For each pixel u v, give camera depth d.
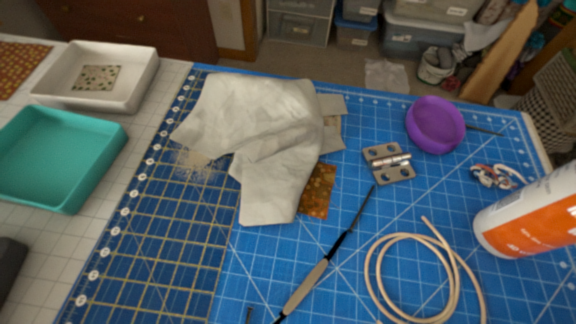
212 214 0.341
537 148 0.436
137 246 0.315
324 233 0.337
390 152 0.404
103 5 1.252
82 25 1.366
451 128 0.420
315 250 0.325
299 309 0.290
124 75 0.462
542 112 1.303
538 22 1.718
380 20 2.211
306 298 0.297
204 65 0.488
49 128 0.395
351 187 0.374
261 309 0.288
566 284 0.322
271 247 0.323
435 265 0.324
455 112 0.429
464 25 1.710
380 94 0.476
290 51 1.975
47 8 1.311
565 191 0.237
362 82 1.844
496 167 0.383
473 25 1.711
